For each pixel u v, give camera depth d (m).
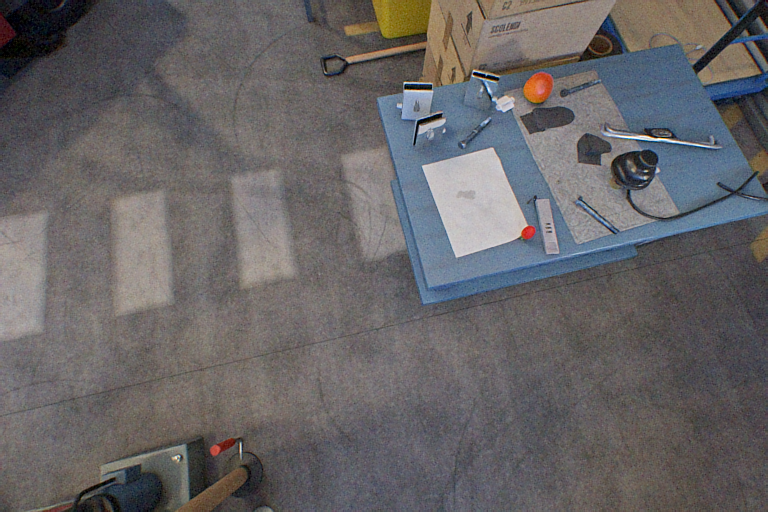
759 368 1.491
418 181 1.005
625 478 1.366
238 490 1.326
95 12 1.988
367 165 1.738
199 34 1.956
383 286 1.567
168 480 1.227
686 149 1.050
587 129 1.060
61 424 1.390
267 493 1.333
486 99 1.037
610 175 1.016
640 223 0.975
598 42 1.337
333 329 1.511
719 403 1.449
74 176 1.697
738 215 0.991
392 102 1.081
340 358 1.478
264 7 2.019
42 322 1.500
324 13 2.014
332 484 1.345
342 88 1.867
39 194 1.668
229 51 1.926
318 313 1.529
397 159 1.025
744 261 1.626
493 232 0.964
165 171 1.712
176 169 1.716
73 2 1.900
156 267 1.576
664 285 1.588
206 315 1.519
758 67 1.770
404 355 1.485
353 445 1.385
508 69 1.163
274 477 1.349
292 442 1.384
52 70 1.871
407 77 1.894
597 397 1.448
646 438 1.408
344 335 1.505
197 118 1.801
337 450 1.379
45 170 1.704
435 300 1.381
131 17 1.983
